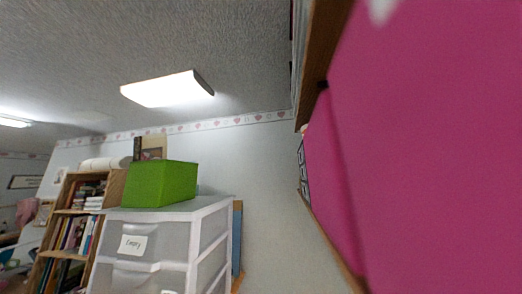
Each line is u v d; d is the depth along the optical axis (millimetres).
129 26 529
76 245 1080
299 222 973
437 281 53
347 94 117
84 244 980
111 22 513
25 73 723
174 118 1335
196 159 1290
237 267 918
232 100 1072
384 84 72
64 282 978
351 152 121
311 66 287
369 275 110
